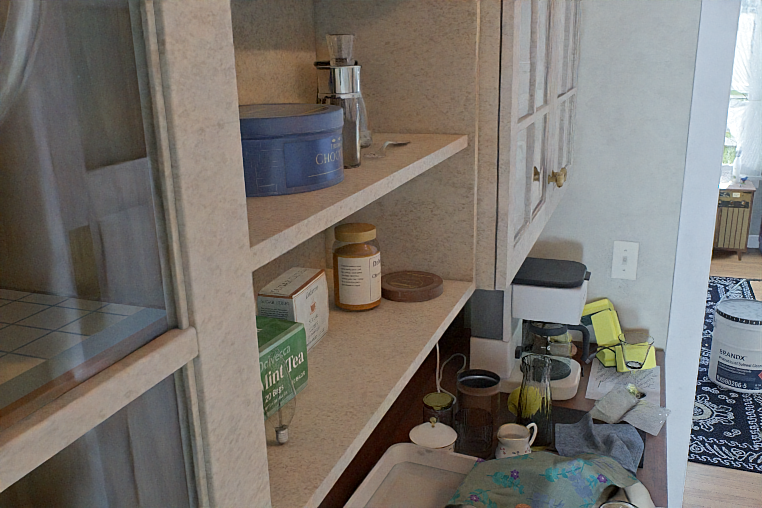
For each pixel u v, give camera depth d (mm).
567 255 2105
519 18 1063
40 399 298
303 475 643
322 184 701
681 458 2142
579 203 2049
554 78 1485
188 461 373
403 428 1686
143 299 402
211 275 352
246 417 396
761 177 5902
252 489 410
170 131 318
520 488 1309
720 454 3129
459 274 1149
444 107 1079
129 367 304
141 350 319
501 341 1792
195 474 366
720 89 1824
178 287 335
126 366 304
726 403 3558
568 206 2063
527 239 1318
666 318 2053
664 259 2008
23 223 419
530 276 1738
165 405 420
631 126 1939
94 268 409
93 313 388
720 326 3682
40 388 304
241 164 370
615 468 1333
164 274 342
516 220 1521
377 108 1118
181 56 316
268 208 627
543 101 1459
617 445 1516
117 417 437
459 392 1635
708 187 1900
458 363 2017
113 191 388
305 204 639
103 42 362
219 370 366
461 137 1048
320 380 824
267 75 995
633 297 2070
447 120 1083
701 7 1787
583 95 1961
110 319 378
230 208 364
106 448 449
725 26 1780
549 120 1467
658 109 1903
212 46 337
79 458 461
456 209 1119
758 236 6087
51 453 265
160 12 302
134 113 368
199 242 341
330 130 700
